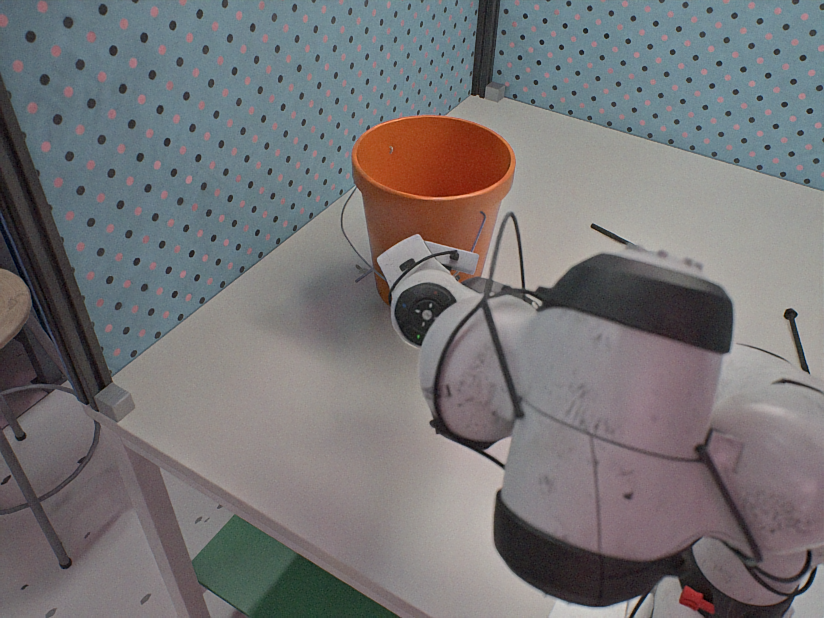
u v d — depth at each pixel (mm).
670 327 399
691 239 1485
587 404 409
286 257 1401
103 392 1091
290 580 1541
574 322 429
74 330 1005
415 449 1075
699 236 1493
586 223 1515
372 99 1521
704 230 1509
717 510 430
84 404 1120
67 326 992
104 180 1004
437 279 783
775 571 709
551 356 436
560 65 1796
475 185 1296
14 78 839
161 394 1138
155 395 1136
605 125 1823
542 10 1742
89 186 986
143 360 1190
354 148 1171
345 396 1147
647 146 1761
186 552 1447
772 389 468
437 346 498
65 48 880
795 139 1605
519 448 441
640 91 1727
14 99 849
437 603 903
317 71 1325
